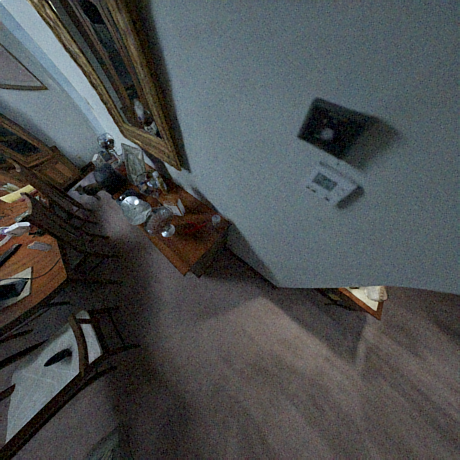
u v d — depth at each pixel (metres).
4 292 0.675
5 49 1.322
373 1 0.124
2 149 1.378
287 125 0.263
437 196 0.172
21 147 1.580
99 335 0.846
